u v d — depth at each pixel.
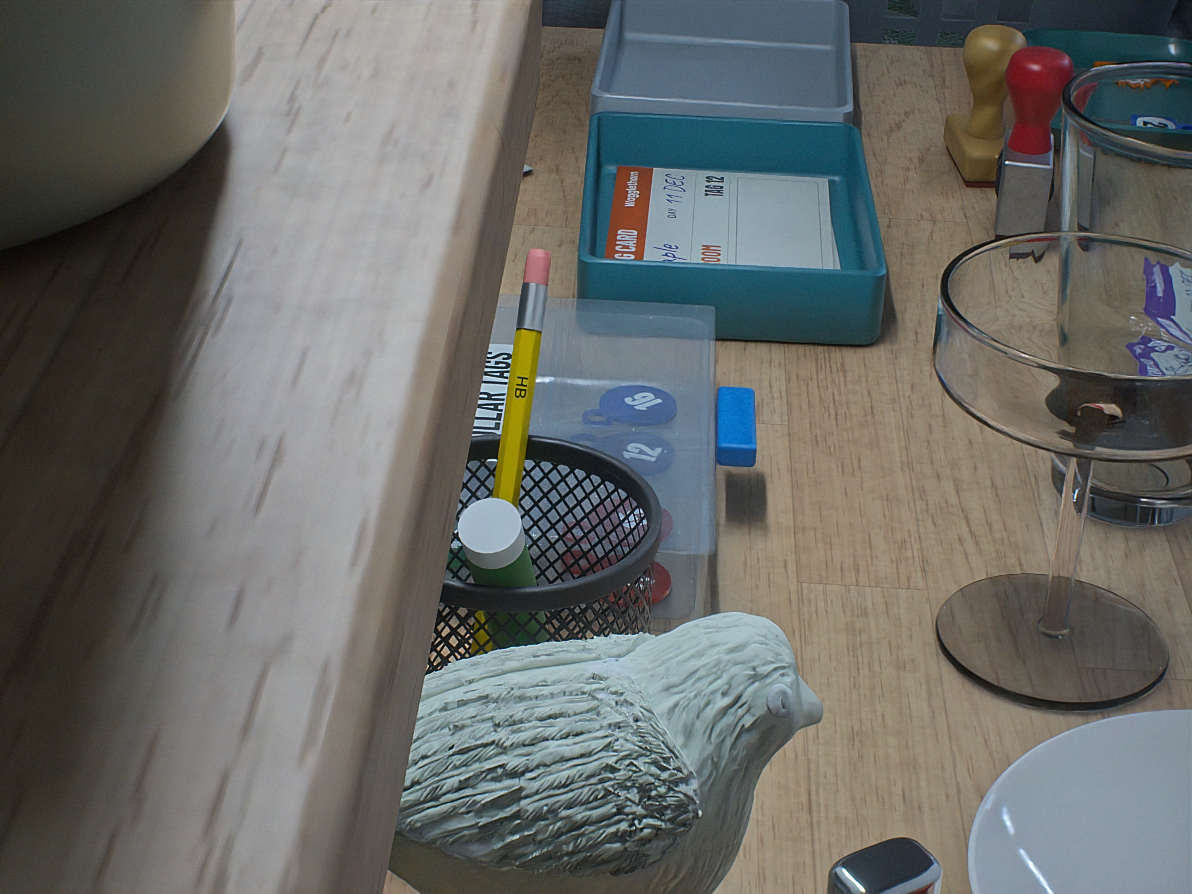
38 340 0.165
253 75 0.215
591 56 1.194
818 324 0.901
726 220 0.987
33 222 0.174
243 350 0.165
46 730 0.124
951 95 1.164
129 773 0.121
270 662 0.131
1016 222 0.995
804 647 0.720
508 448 0.625
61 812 0.118
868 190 0.963
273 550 0.142
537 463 0.639
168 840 0.117
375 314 0.171
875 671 0.710
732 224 0.984
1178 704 0.700
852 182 1.010
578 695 0.487
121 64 0.175
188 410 0.157
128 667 0.130
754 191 1.017
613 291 0.896
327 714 0.127
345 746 0.125
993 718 0.690
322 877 0.116
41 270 0.176
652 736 0.481
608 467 0.626
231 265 0.178
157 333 0.167
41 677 0.129
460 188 0.193
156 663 0.130
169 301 0.172
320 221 0.186
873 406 0.864
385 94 0.212
